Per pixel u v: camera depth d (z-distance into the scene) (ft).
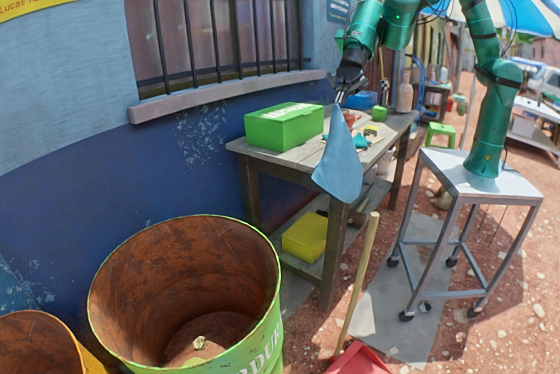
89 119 2.086
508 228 4.857
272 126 2.929
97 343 2.700
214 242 3.093
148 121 2.587
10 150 1.563
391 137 3.353
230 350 1.520
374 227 1.771
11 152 1.575
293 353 3.236
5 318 1.544
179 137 2.965
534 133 9.627
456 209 2.310
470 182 2.355
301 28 4.446
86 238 2.363
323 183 2.342
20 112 1.547
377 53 7.783
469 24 2.012
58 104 1.806
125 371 2.947
